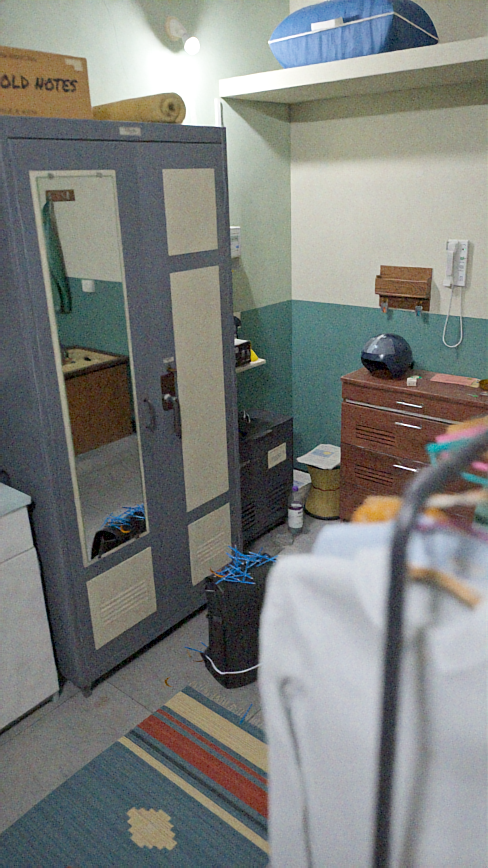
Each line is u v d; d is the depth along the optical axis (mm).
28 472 2182
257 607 2396
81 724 2358
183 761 2187
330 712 873
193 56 2878
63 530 2187
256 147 3304
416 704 802
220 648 2414
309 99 3268
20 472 2218
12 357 2032
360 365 3625
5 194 1803
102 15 2501
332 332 3680
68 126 1898
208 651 2520
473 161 2934
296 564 853
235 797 2053
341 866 955
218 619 2373
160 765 2176
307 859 1011
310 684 879
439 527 783
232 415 2744
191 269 2391
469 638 688
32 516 2256
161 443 2456
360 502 3462
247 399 3669
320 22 2649
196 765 2171
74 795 2080
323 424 3911
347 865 951
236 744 2246
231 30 3016
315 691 876
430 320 3285
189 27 2829
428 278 3188
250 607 2379
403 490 3267
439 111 2965
